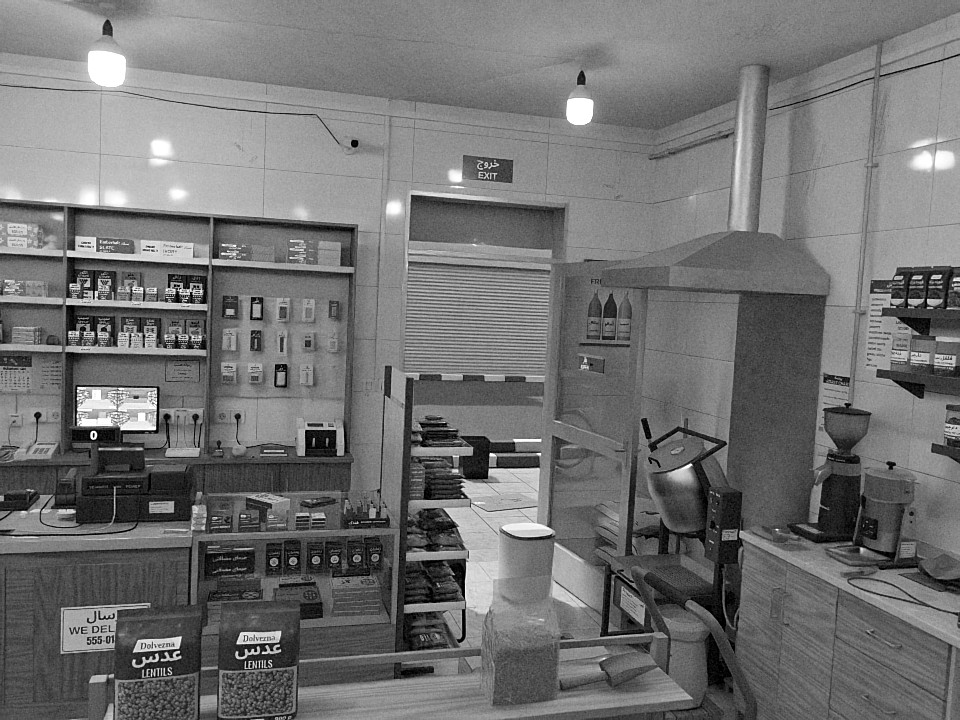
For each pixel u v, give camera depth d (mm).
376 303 5020
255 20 3630
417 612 3551
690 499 3876
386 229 5000
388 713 1304
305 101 4779
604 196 5387
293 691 1261
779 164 4180
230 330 4712
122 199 4570
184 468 3157
